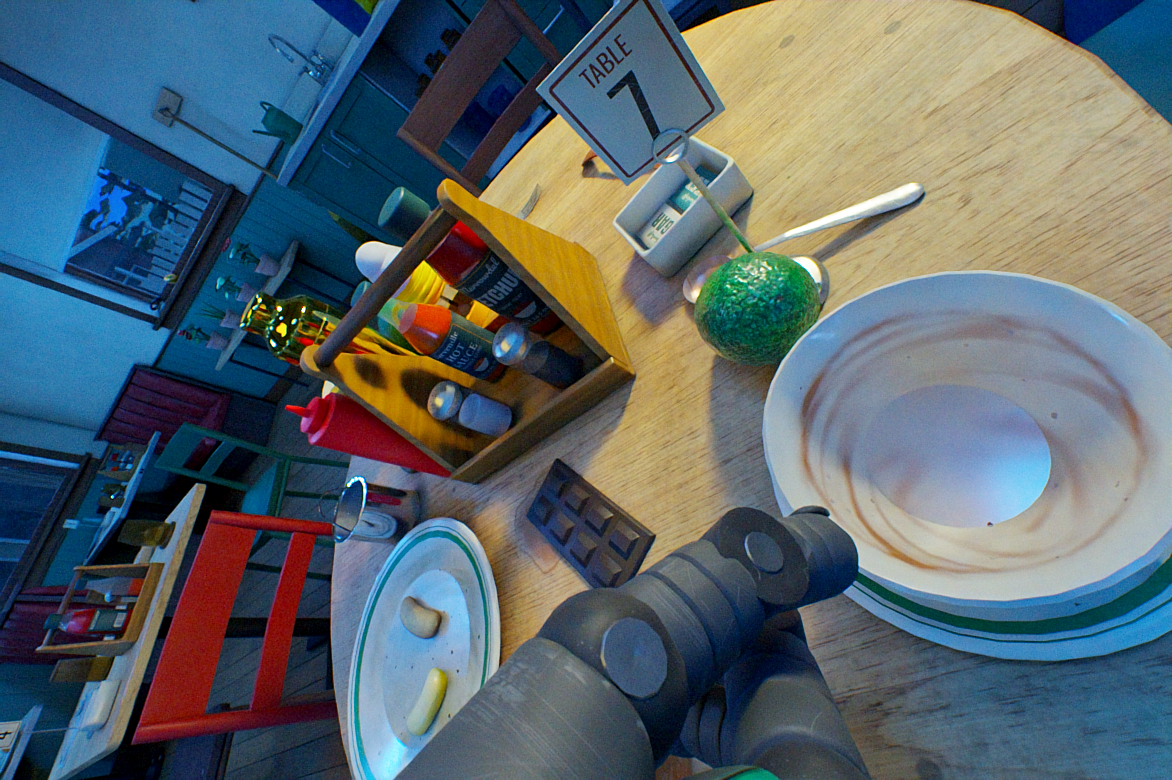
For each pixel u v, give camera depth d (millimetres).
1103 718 179
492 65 1038
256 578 3034
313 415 443
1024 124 272
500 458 473
